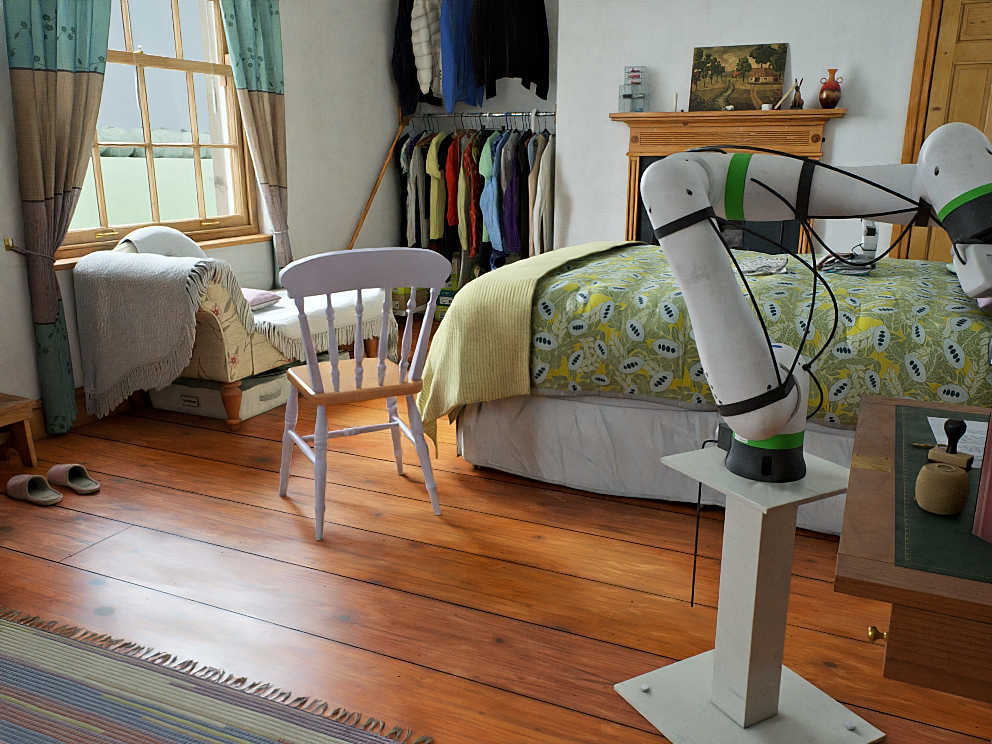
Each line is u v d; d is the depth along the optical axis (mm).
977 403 2391
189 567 2485
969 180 1268
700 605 2283
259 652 2068
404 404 4064
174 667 2003
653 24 4997
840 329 2543
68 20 3391
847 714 1832
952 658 866
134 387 3597
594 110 5262
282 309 4092
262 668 2005
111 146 3901
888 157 4647
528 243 5701
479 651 2072
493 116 5624
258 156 4471
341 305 4257
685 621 2206
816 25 4644
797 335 2572
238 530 2723
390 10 5633
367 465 3282
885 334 2481
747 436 1469
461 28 5550
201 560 2527
